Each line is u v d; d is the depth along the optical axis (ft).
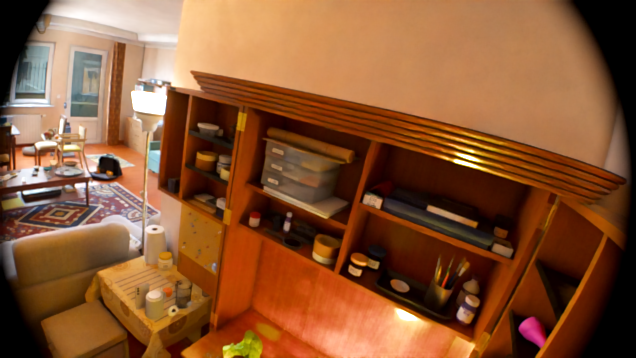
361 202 3.083
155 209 12.985
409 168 3.414
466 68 3.048
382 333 3.890
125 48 19.258
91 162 16.781
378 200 2.969
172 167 4.668
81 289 5.505
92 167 16.043
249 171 3.836
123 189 14.168
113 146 21.182
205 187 4.700
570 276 1.954
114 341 4.800
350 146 3.746
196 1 4.934
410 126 1.860
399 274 3.459
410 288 3.325
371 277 3.399
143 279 5.431
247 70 4.555
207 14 4.835
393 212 2.900
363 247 3.856
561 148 2.691
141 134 20.521
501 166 1.675
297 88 4.149
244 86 2.492
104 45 18.868
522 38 2.715
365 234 3.815
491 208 3.025
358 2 3.527
